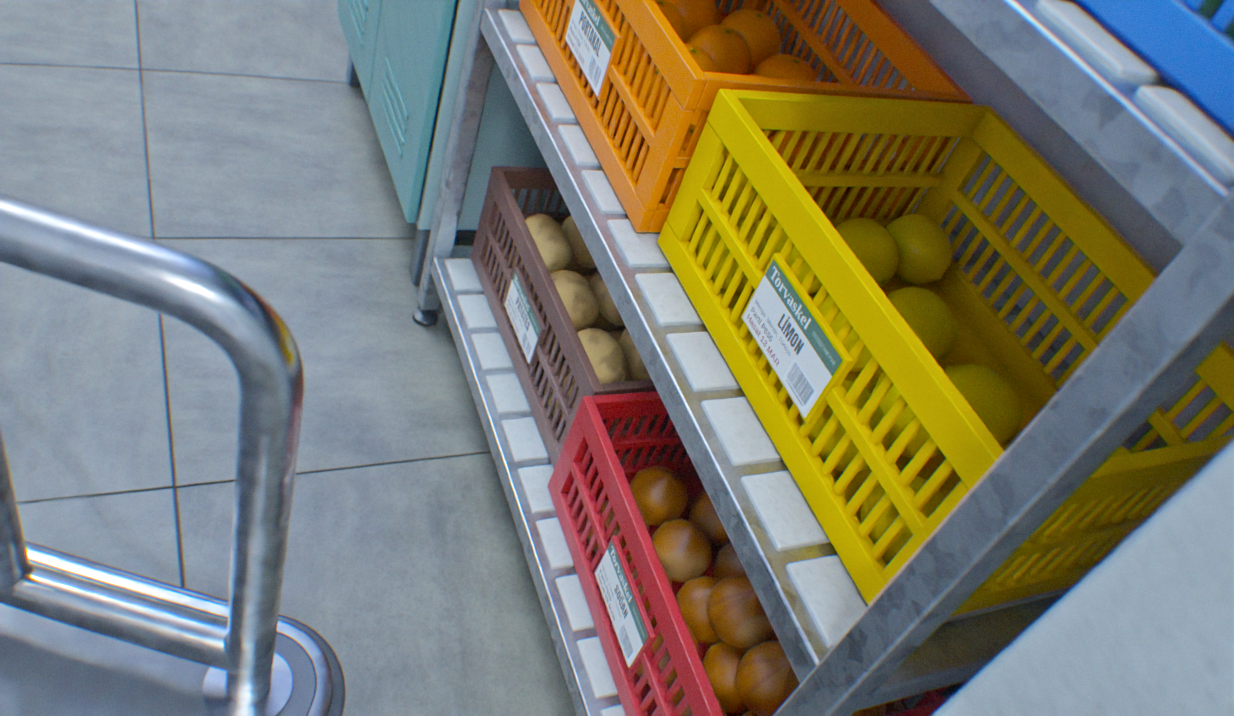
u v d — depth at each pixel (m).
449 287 1.338
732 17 1.125
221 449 1.213
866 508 0.682
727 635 0.955
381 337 1.422
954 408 0.579
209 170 1.568
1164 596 0.330
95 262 0.452
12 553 0.643
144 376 1.255
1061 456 0.449
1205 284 0.383
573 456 1.059
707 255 0.838
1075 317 0.841
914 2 1.134
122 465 1.158
